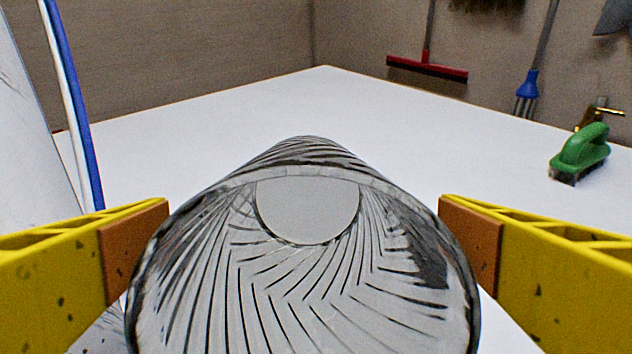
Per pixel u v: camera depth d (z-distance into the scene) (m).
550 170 0.672
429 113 0.922
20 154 0.096
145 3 1.510
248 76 1.963
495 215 0.075
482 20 1.358
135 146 0.806
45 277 0.056
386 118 0.902
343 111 0.950
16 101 0.104
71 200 0.110
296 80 1.194
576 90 1.210
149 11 1.531
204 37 1.725
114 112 1.603
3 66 0.105
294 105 0.997
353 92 1.076
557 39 1.198
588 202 0.586
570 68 1.200
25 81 0.115
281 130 0.858
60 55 0.187
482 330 0.395
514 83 1.354
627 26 1.039
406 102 0.993
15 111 0.101
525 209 0.575
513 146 0.757
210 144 0.804
